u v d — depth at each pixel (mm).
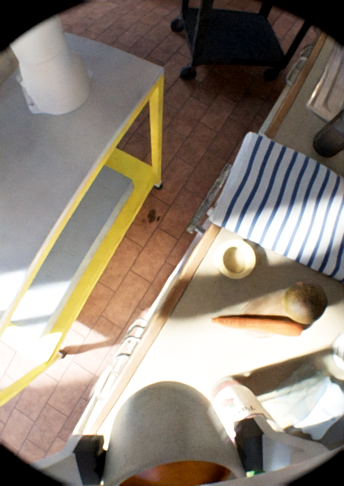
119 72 554
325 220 454
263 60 1347
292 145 478
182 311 414
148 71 560
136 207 1145
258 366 410
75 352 1219
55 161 509
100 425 376
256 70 1565
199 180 1407
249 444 84
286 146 477
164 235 1345
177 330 409
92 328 1246
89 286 1077
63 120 524
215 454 73
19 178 497
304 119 491
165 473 86
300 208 453
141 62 563
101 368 1218
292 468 53
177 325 410
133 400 104
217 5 1656
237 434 94
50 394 1175
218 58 1318
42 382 1181
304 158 467
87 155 516
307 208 454
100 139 524
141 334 776
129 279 1295
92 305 1261
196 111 1473
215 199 1398
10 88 528
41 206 493
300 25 1710
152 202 1366
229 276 409
